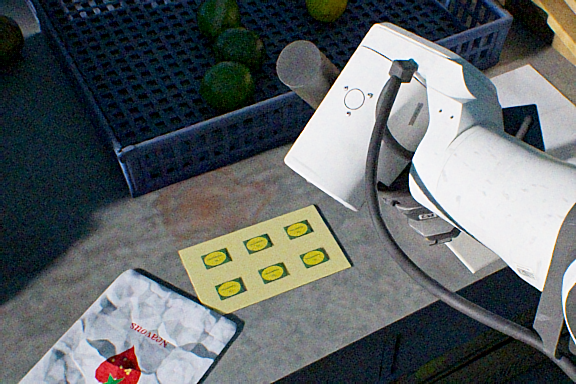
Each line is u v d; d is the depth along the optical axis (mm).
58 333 691
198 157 835
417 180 465
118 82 916
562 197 396
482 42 926
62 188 804
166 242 763
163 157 780
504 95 932
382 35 508
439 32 1011
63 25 975
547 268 397
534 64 975
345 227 786
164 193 806
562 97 934
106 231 769
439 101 463
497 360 1256
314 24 1010
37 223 772
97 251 752
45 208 785
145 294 720
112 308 708
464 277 752
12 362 671
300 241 770
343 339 700
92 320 699
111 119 867
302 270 747
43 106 883
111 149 797
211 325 700
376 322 713
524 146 438
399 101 505
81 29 971
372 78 503
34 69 924
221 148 846
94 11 997
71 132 858
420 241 779
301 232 777
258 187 817
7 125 860
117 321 700
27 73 919
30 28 975
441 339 871
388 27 508
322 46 973
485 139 443
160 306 712
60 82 912
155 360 676
